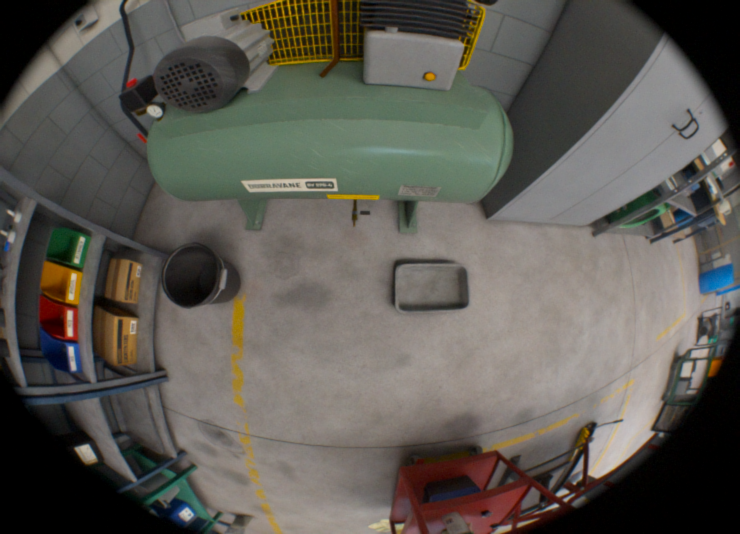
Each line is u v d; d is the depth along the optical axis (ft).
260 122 1.582
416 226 3.572
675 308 2.627
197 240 3.503
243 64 1.060
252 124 1.595
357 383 2.710
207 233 3.555
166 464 1.117
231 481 1.570
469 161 1.751
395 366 2.815
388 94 1.394
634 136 1.112
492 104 1.569
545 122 1.929
